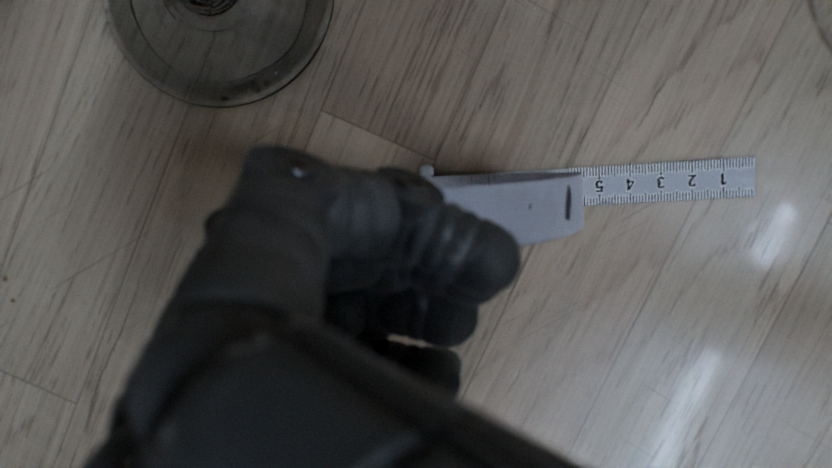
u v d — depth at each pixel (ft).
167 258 0.664
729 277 0.634
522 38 0.618
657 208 0.630
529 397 0.660
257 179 0.203
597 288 0.642
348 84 0.632
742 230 0.628
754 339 0.640
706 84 0.613
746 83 0.611
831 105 0.609
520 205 0.386
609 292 0.642
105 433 0.691
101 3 0.636
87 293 0.673
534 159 0.631
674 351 0.646
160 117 0.646
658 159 0.624
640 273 0.638
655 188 0.626
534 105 0.624
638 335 0.646
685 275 0.636
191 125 0.646
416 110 0.631
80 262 0.669
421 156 0.636
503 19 0.616
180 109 0.644
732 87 0.612
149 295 0.669
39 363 0.685
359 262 0.285
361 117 0.635
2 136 0.658
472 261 0.246
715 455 0.656
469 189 0.371
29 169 0.660
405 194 0.245
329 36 0.627
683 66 0.612
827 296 0.631
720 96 0.614
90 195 0.660
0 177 0.663
